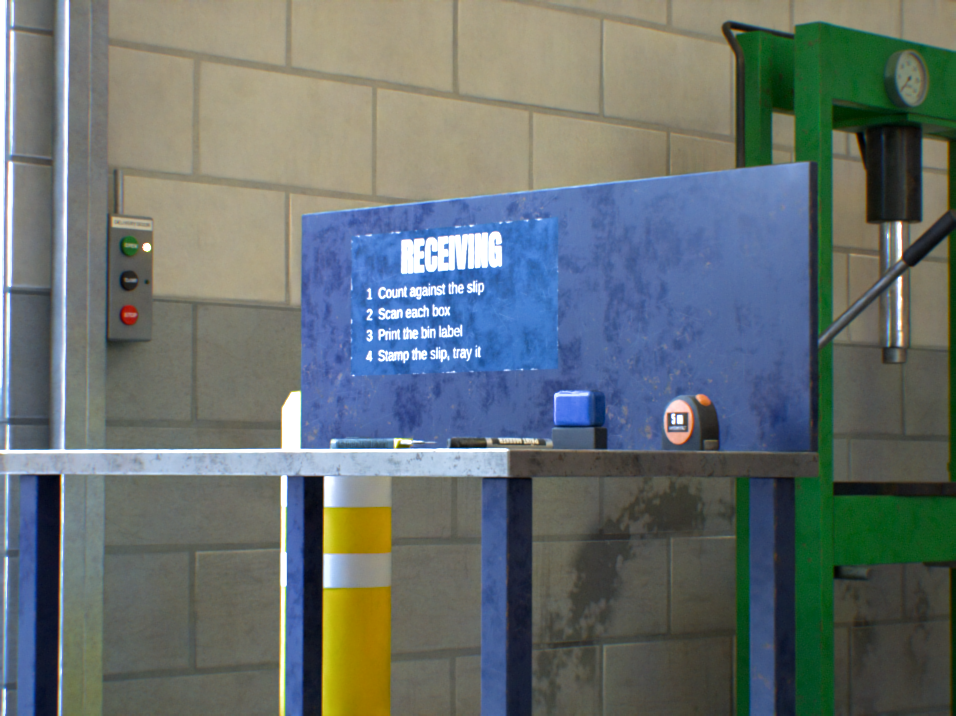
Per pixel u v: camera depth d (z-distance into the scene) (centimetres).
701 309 306.7
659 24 496.2
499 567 259.9
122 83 398.8
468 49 456.3
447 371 337.6
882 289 436.4
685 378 308.1
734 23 472.4
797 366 296.0
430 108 448.9
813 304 295.2
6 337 384.3
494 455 258.2
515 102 465.1
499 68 462.1
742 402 301.7
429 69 449.1
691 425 290.8
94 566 379.8
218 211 412.6
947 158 568.2
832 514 455.9
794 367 296.3
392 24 442.7
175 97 406.6
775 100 472.1
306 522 351.1
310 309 357.9
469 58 456.5
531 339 326.8
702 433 290.1
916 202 486.0
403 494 441.4
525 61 467.3
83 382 379.3
